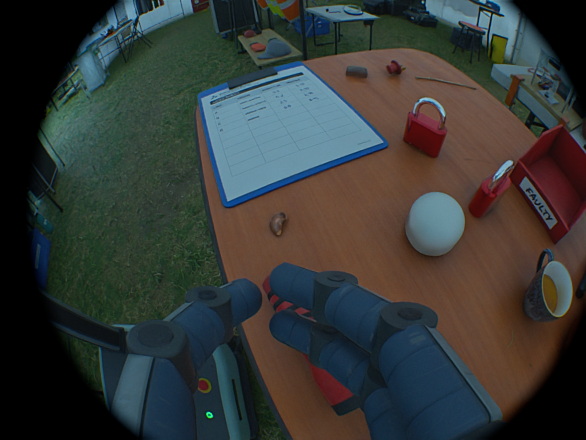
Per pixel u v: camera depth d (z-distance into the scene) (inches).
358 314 2.97
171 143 60.67
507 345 7.50
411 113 12.62
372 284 9.75
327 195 12.14
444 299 9.12
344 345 3.46
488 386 6.68
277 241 10.98
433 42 96.64
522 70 22.99
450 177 12.44
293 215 11.64
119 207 50.10
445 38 103.20
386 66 18.08
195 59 95.02
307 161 13.14
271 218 11.61
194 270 41.29
